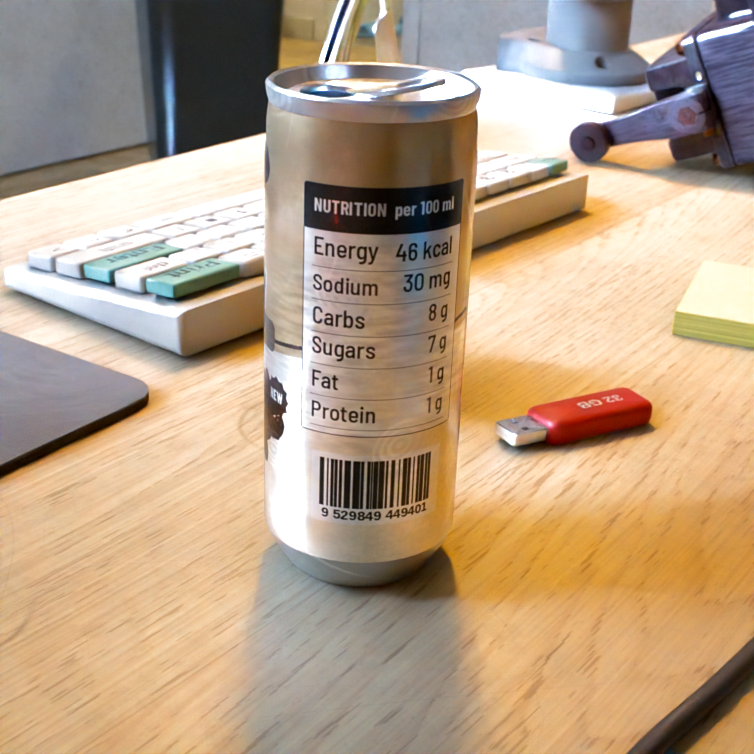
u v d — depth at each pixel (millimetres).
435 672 315
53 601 336
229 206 605
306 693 305
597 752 289
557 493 401
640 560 366
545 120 902
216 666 314
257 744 288
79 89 3554
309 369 319
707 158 818
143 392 450
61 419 427
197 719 295
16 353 477
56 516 377
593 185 744
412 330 314
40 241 613
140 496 390
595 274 597
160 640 323
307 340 316
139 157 3677
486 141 835
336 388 318
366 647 323
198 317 484
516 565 362
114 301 500
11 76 3362
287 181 305
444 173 302
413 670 315
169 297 495
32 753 281
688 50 748
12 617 329
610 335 527
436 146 298
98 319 509
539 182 669
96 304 507
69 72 3509
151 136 3540
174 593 342
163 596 341
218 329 495
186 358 489
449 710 301
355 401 319
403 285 308
